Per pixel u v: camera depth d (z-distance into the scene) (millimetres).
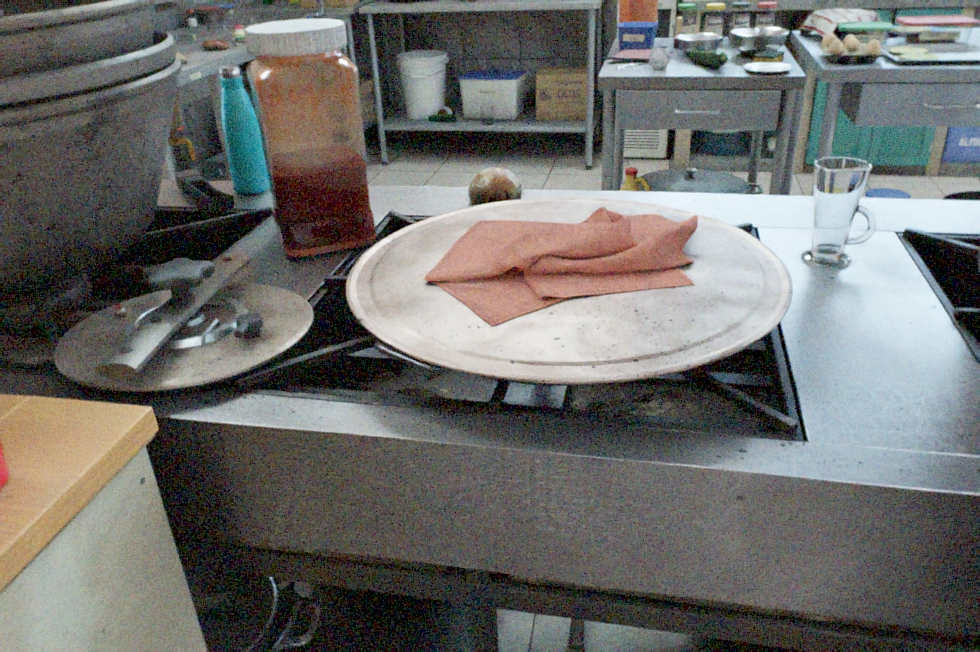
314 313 1155
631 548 851
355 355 1189
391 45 5003
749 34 2675
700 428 844
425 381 1347
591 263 987
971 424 827
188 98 3191
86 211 1145
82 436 789
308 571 1008
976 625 803
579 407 1258
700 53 2493
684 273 1002
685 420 1005
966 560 769
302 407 910
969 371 917
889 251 1230
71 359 974
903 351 963
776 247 1263
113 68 1077
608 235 1021
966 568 774
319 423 880
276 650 1346
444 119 4622
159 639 889
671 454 803
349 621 1551
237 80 1527
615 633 1499
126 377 886
